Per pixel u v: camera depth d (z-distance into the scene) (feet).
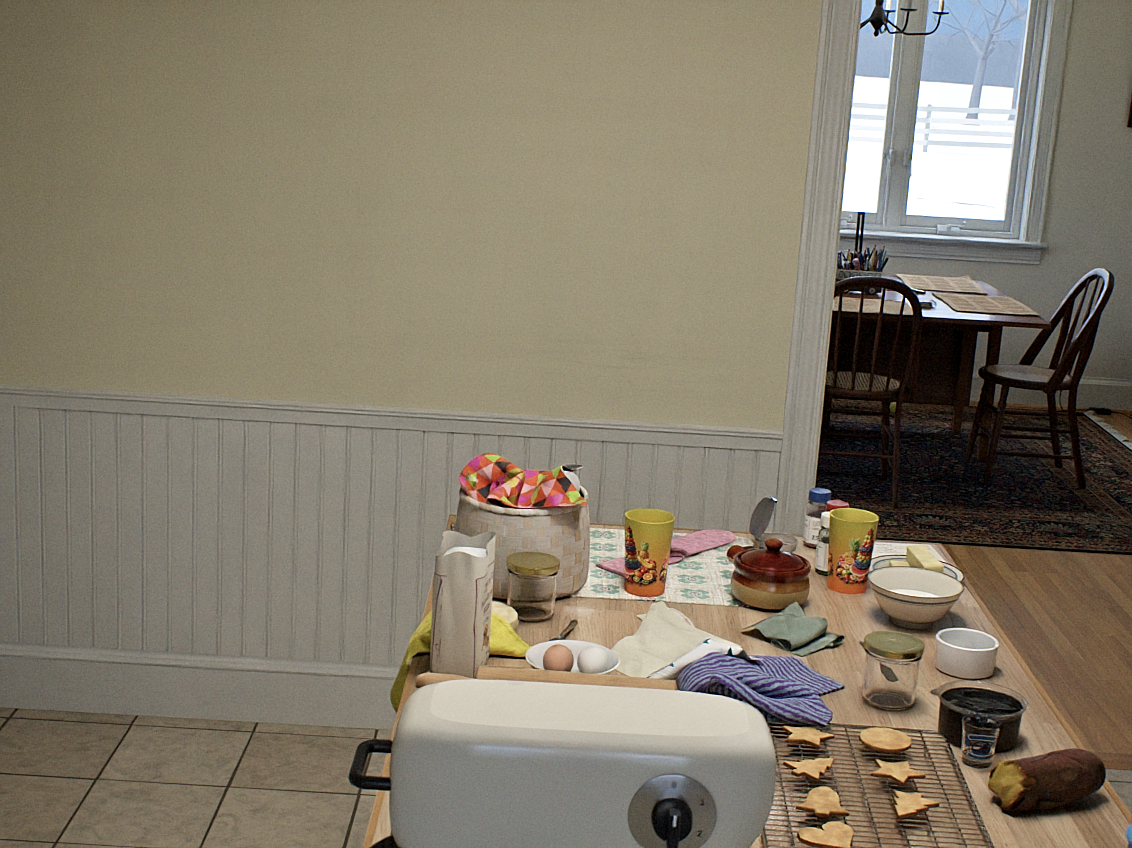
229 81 12.738
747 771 4.188
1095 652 16.743
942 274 27.616
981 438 24.091
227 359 13.255
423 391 13.303
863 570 8.839
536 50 12.664
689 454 13.389
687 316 13.141
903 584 8.648
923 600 8.211
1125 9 26.579
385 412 13.295
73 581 13.690
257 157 12.874
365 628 13.779
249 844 11.905
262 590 13.694
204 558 13.633
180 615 13.752
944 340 25.586
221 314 13.169
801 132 12.793
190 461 13.438
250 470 13.452
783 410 13.315
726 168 12.863
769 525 13.524
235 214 12.980
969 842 6.163
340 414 13.315
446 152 12.852
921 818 6.332
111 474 13.470
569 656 7.379
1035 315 22.267
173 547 13.613
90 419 13.376
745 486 13.448
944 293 23.857
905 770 6.559
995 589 18.522
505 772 4.167
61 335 13.220
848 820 6.157
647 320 13.151
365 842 5.890
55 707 13.917
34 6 12.618
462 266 13.062
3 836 11.803
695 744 4.183
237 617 13.752
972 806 6.458
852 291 23.517
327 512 13.530
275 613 13.741
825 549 9.093
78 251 13.059
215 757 13.242
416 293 13.116
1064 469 23.994
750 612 8.486
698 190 12.905
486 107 12.769
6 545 13.621
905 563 9.209
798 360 13.168
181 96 12.768
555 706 4.332
